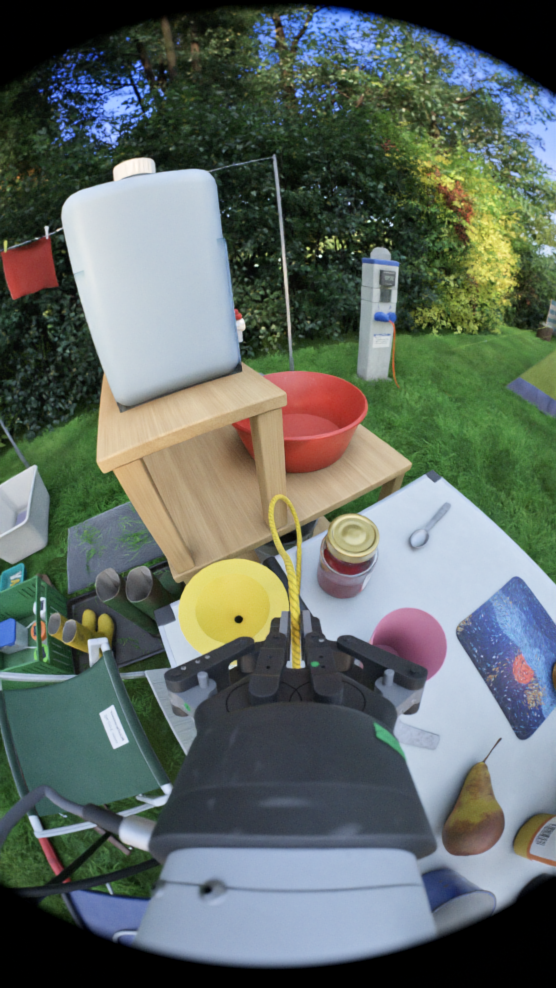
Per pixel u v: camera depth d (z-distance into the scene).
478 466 1.238
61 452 1.702
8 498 1.244
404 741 0.206
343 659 0.137
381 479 0.531
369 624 0.320
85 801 0.219
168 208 0.178
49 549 1.121
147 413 0.297
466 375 2.171
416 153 1.685
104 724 0.356
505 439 1.426
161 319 0.256
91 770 0.280
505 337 3.651
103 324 0.228
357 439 0.627
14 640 0.689
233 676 0.137
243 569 0.252
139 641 0.825
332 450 0.513
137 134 0.974
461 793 0.133
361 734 0.053
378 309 1.645
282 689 0.103
